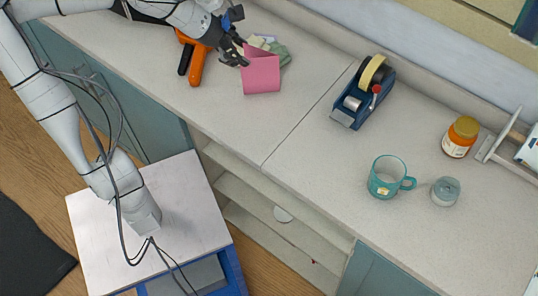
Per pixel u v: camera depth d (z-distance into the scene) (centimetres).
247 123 127.6
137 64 139.0
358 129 125.8
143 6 96.4
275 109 129.8
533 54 98.5
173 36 144.2
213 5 107.0
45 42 169.6
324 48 140.4
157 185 136.6
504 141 122.8
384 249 109.1
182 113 129.9
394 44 126.5
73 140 98.4
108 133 214.1
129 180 105.4
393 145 123.0
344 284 148.3
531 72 104.6
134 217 119.0
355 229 111.7
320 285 183.6
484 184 116.8
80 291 195.3
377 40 129.5
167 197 134.6
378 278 125.4
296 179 118.7
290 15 143.2
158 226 128.4
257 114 129.1
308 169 120.1
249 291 193.8
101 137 233.3
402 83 133.1
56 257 202.0
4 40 88.4
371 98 120.6
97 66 147.6
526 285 103.8
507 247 108.5
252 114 129.1
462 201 114.6
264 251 202.1
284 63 136.8
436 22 112.3
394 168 114.3
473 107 122.4
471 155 121.0
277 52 138.4
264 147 123.7
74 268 200.3
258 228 196.0
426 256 108.0
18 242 205.8
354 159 121.2
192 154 141.5
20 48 90.3
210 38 110.2
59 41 155.0
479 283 104.5
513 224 111.3
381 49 129.1
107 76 148.5
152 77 136.4
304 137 125.0
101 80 156.3
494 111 118.6
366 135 124.8
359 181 118.0
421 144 123.0
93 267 124.9
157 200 134.2
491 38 102.9
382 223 112.3
